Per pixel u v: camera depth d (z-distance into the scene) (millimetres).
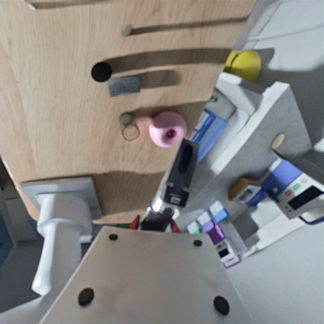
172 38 190
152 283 56
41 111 204
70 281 50
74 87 200
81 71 188
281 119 330
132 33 173
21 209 1401
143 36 179
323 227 485
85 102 224
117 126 274
